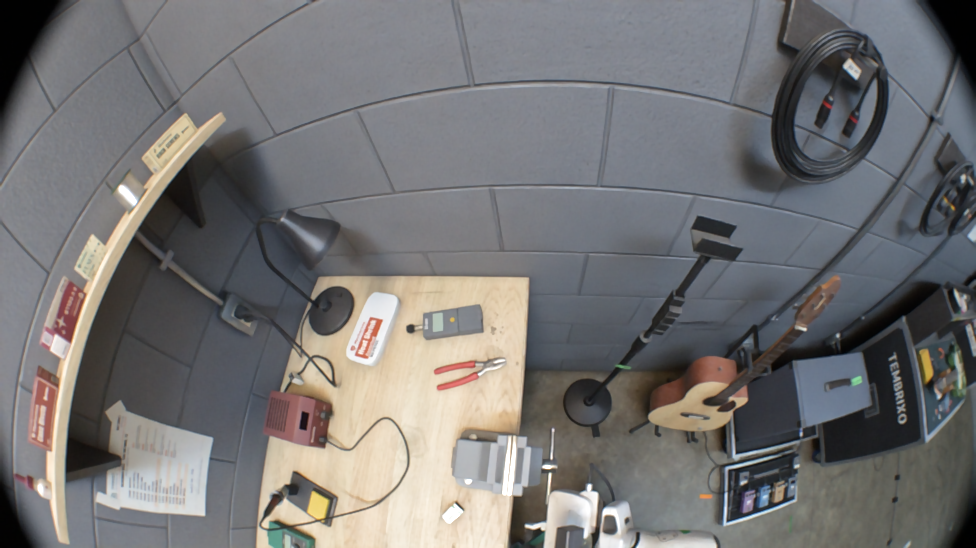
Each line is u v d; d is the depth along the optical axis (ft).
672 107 1.133
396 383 2.306
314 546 1.614
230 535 1.358
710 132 1.183
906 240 0.967
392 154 1.617
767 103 0.901
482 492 1.821
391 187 1.858
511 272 2.618
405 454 2.012
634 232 1.984
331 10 0.815
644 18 0.787
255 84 1.086
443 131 1.467
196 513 1.118
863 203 1.037
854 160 0.720
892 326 1.671
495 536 1.646
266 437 2.120
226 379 1.770
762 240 1.754
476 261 2.527
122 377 0.831
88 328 0.439
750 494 3.018
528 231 2.131
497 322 2.463
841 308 2.285
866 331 2.704
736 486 3.261
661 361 4.361
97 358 0.650
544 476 4.275
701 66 0.894
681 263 2.196
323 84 1.174
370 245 2.455
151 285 1.116
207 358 1.600
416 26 0.944
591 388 4.794
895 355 1.544
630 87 1.103
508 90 1.227
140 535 0.537
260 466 1.965
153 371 1.096
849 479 2.464
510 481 1.500
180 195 1.180
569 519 1.229
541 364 4.897
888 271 1.414
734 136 1.148
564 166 1.596
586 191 1.736
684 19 0.727
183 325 1.394
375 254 2.569
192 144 0.928
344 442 2.093
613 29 0.872
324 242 1.628
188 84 0.919
